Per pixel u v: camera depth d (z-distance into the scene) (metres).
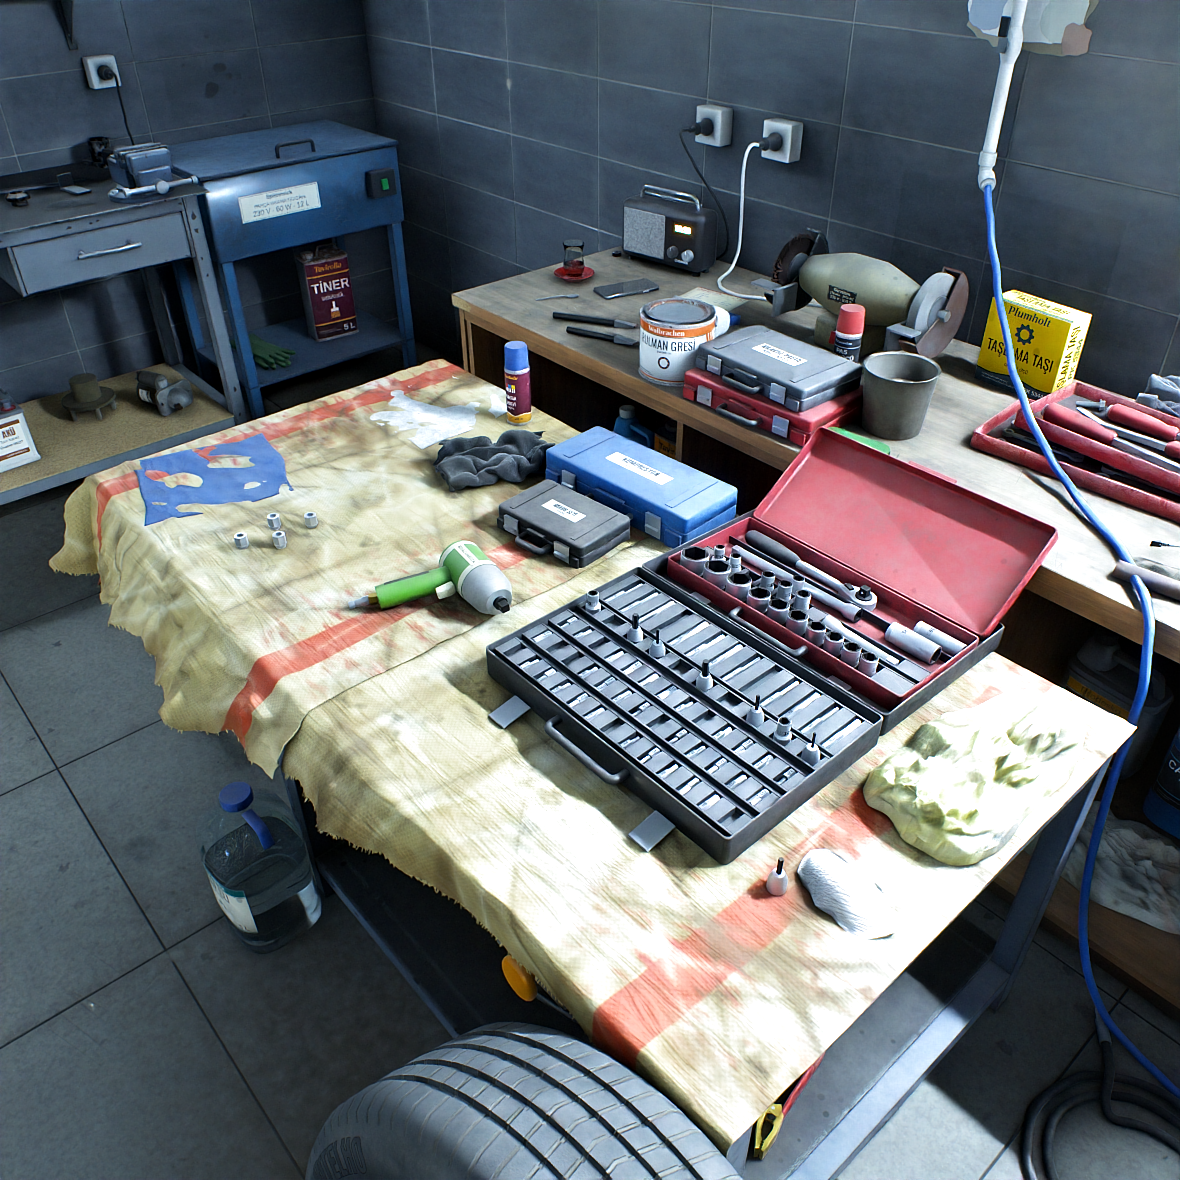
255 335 3.533
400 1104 0.945
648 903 1.101
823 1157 1.395
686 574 1.553
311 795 1.318
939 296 1.904
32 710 2.309
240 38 3.212
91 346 3.338
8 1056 1.633
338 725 1.339
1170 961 1.683
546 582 1.596
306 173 3.027
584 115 2.831
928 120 2.072
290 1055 1.638
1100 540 1.538
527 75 2.943
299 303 3.772
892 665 1.389
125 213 2.663
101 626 2.564
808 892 1.120
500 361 2.549
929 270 2.211
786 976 1.035
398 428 2.032
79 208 2.626
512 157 3.151
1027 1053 1.635
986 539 1.509
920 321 1.898
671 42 2.495
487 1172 0.841
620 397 2.910
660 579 1.522
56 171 2.955
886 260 2.283
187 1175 1.485
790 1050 0.970
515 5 2.862
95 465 2.917
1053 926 1.808
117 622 1.701
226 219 2.929
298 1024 1.683
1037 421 1.735
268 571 1.626
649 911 1.094
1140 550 1.515
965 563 1.507
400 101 3.488
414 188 3.642
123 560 1.724
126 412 3.164
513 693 1.380
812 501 1.673
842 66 2.170
